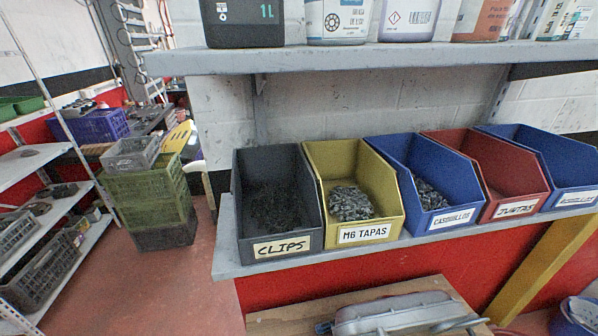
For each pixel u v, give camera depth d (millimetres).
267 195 529
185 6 423
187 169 2236
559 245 1021
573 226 968
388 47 262
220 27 272
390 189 455
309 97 554
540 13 524
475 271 1180
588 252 1338
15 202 1816
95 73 2964
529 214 503
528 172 508
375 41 519
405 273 1054
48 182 2113
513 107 691
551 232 1044
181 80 5875
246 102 531
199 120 531
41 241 1809
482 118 689
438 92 616
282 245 394
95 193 2717
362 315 706
